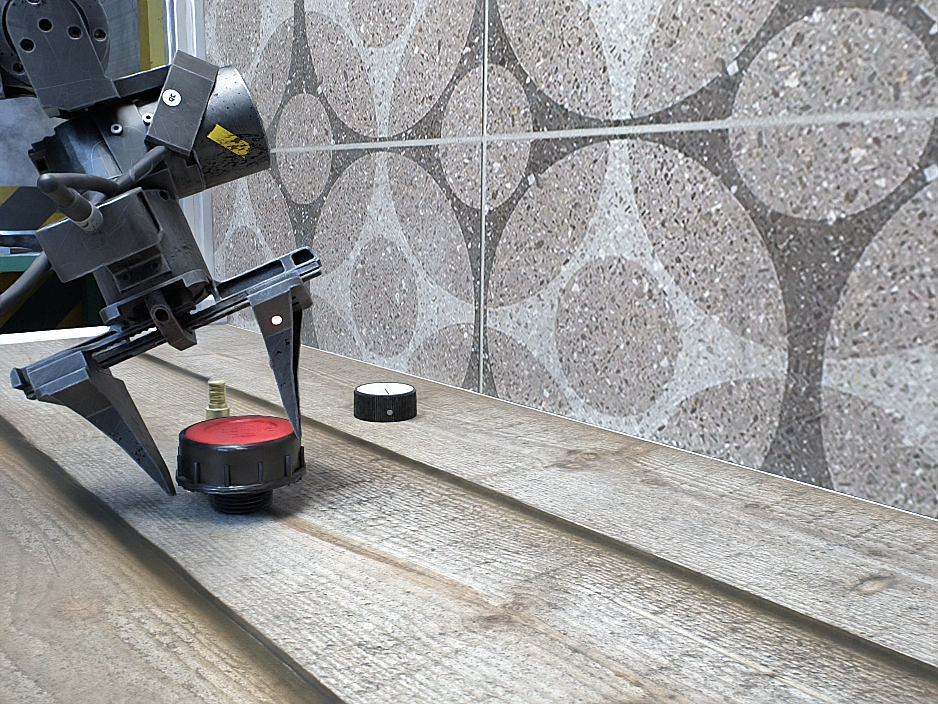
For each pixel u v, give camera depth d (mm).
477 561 423
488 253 764
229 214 1146
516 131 722
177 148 468
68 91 445
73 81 445
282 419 507
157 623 358
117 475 542
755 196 562
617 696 310
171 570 408
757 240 564
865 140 504
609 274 662
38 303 2229
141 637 347
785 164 543
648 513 490
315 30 940
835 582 405
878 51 493
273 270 489
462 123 772
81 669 323
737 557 431
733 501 511
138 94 484
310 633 351
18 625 355
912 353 497
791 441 560
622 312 656
